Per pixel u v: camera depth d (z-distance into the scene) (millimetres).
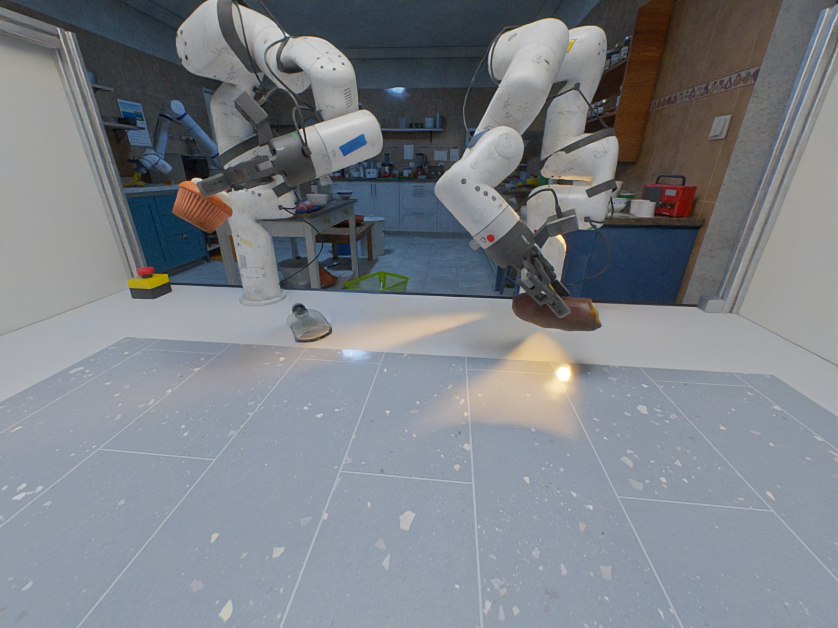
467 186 507
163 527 348
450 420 498
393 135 5451
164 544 332
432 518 359
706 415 512
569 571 313
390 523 353
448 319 833
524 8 3692
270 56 612
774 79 1162
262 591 296
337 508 368
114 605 286
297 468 417
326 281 2715
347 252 4320
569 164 725
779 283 770
